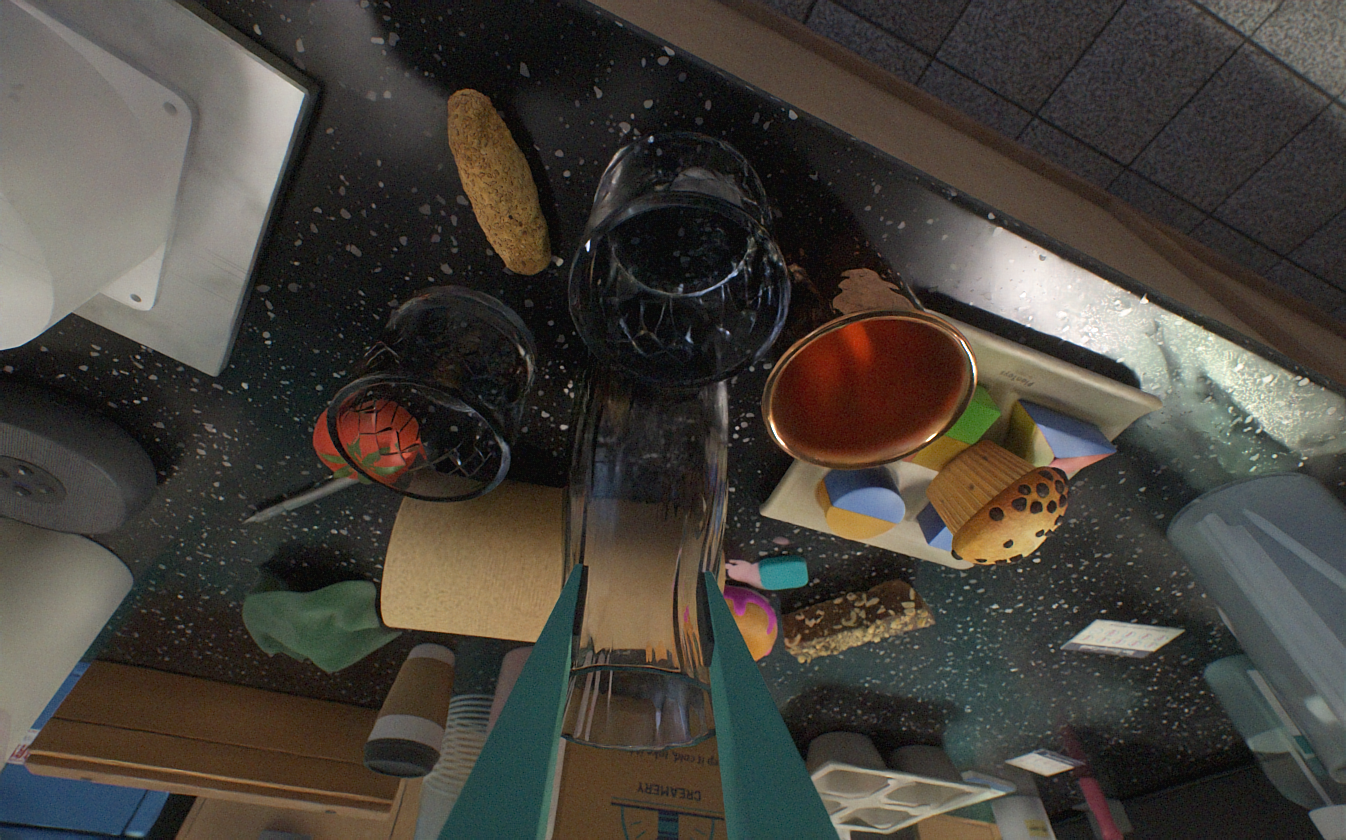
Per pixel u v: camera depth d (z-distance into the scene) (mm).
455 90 255
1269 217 1068
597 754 615
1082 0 861
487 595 350
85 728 594
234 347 350
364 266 312
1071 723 685
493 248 303
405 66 249
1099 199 996
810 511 411
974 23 883
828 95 652
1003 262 302
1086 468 401
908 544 431
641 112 259
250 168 267
